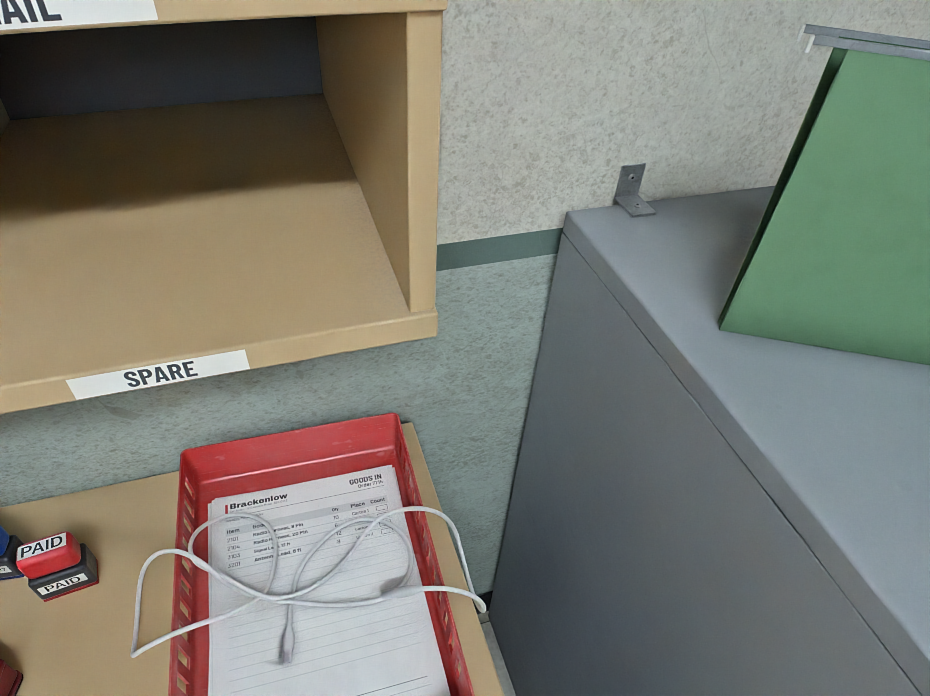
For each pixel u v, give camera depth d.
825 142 0.390
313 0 0.188
